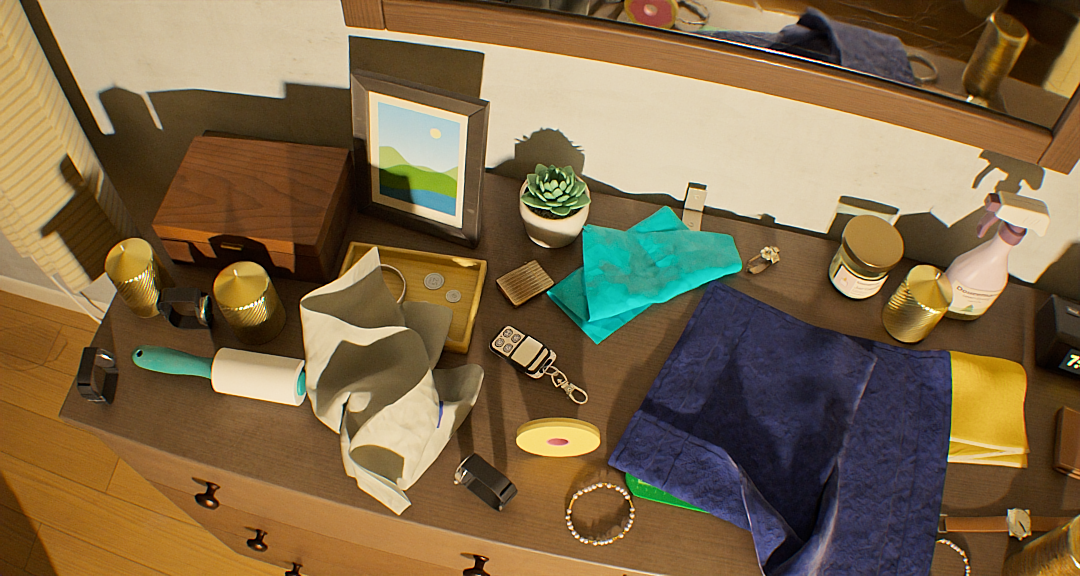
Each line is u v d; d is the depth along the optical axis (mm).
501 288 984
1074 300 989
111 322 964
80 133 1064
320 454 880
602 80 916
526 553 837
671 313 976
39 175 1066
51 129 1043
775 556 809
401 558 1081
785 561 797
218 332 959
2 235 1662
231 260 980
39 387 1800
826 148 915
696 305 982
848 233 937
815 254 1024
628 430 887
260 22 943
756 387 920
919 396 910
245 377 875
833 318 973
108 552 1593
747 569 813
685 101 912
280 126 1114
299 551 1257
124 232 1212
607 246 997
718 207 1056
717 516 838
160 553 1601
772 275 1006
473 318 954
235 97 1078
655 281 989
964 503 842
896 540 819
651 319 972
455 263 998
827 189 974
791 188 990
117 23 985
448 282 993
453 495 858
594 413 909
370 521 930
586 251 990
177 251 983
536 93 958
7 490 1653
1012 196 798
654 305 982
